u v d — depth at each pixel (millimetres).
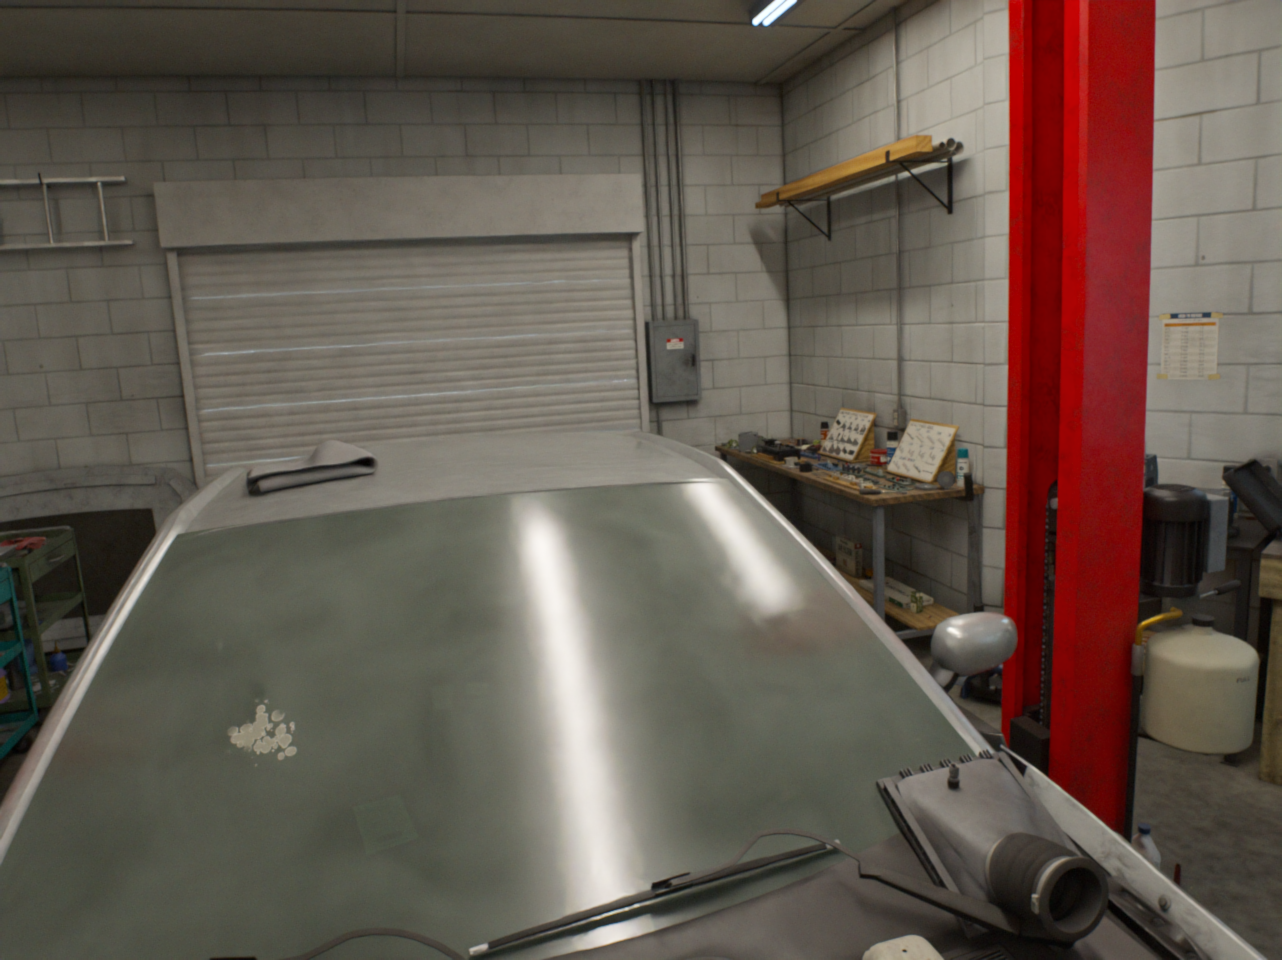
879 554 4353
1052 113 2315
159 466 5540
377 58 5188
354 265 5659
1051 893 1220
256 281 5517
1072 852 1165
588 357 6137
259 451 5649
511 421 6053
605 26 4869
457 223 5620
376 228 5494
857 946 1191
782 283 6480
